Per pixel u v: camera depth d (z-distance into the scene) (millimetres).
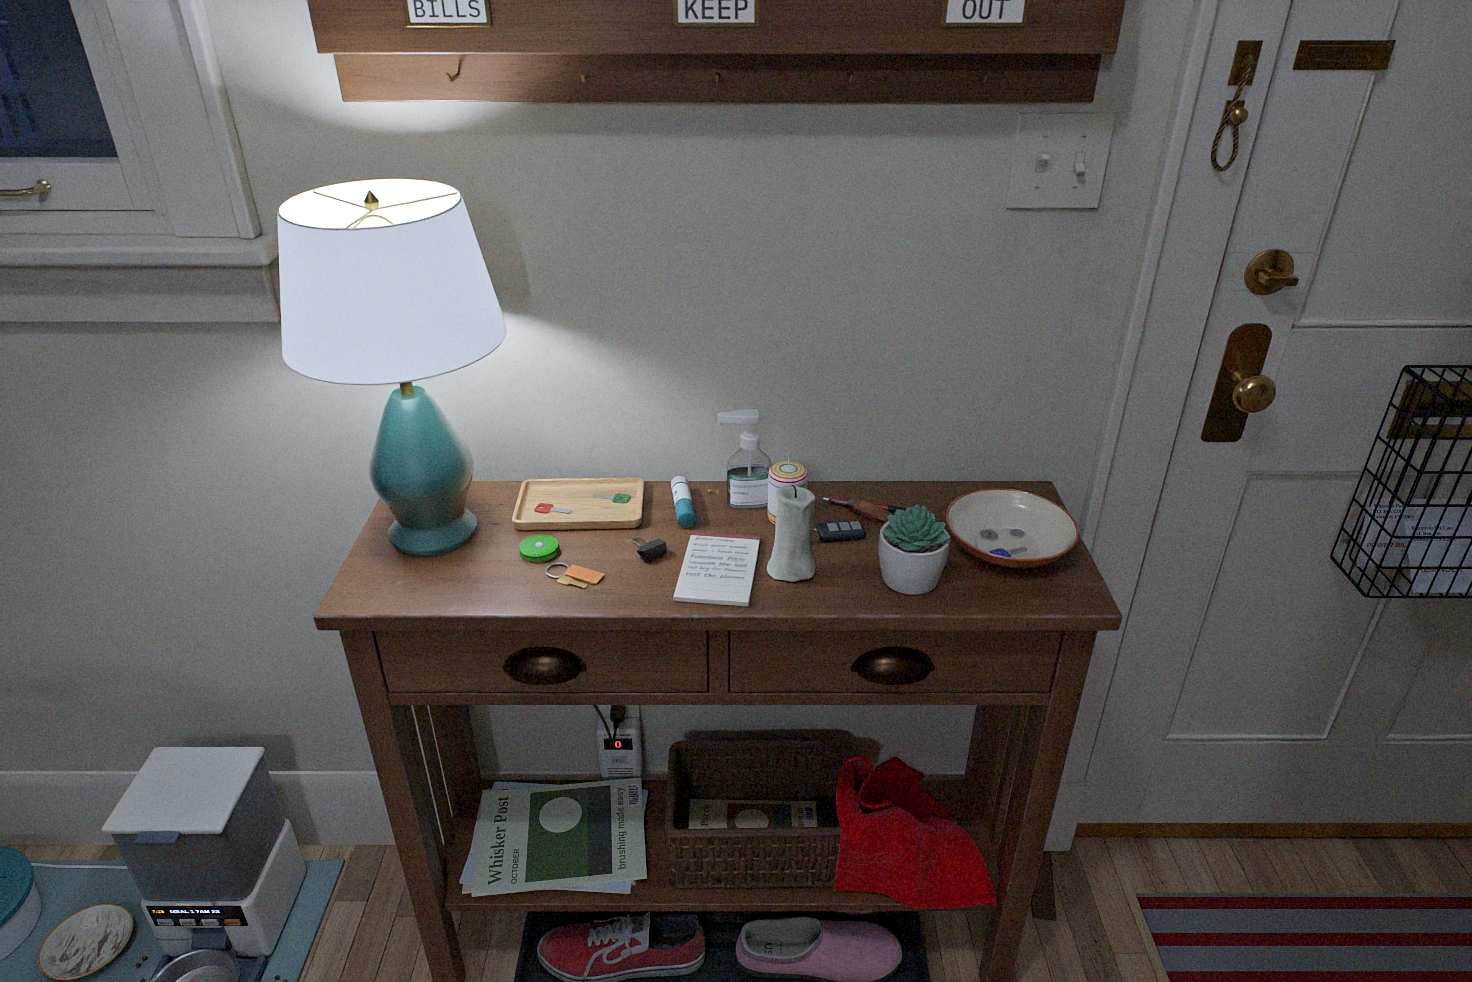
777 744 1621
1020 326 1331
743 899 1522
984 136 1202
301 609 1583
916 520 1190
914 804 1669
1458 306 1330
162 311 1303
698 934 1603
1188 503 1478
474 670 1244
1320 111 1187
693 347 1347
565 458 1438
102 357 1354
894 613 1172
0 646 1623
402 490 1205
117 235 1266
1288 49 1152
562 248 1275
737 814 1644
